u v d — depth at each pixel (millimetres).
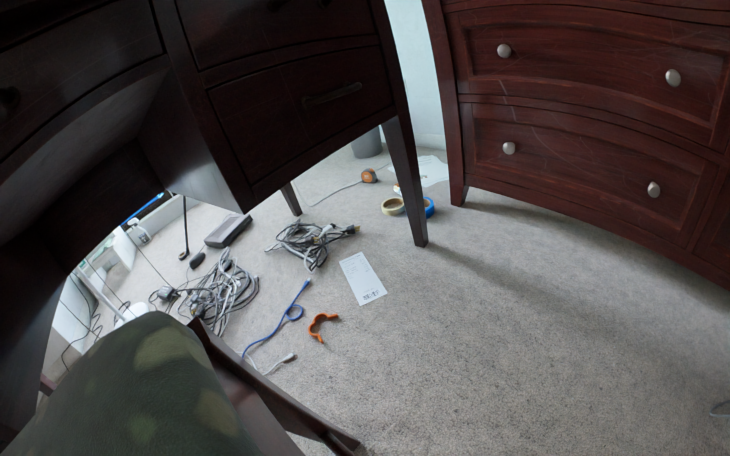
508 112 538
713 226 188
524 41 395
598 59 289
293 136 324
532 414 331
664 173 281
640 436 179
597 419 261
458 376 439
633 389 257
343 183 1259
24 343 129
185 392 73
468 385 419
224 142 250
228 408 84
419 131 1366
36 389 108
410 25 960
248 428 95
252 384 168
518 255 627
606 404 272
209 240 1081
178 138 283
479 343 479
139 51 143
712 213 185
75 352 673
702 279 284
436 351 495
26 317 161
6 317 111
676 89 170
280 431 129
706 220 203
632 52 213
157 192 628
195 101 210
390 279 691
